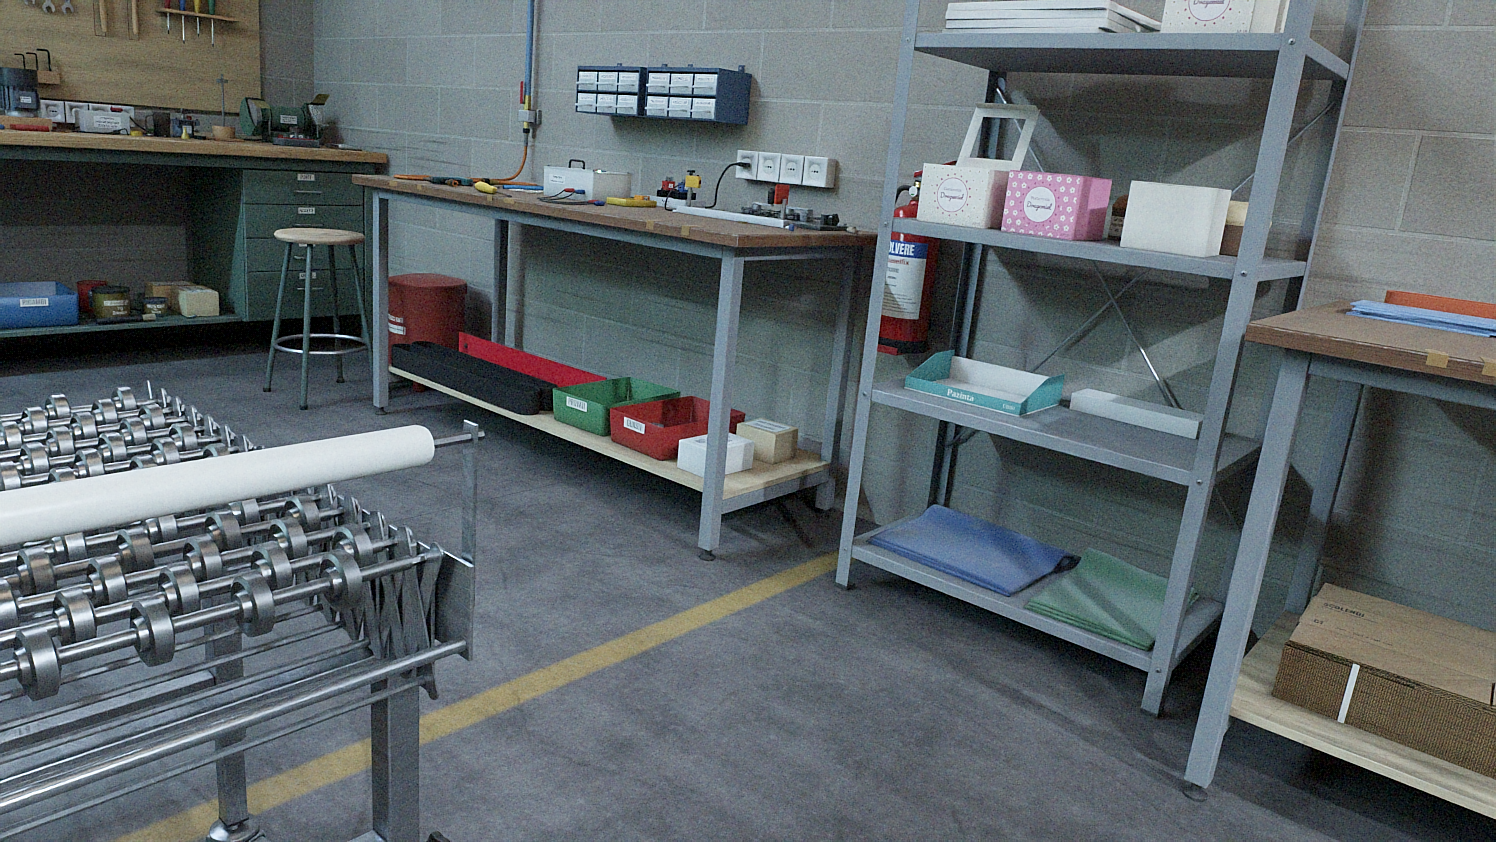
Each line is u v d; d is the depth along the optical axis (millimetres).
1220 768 1851
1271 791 1791
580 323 3745
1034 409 2270
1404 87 1969
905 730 1890
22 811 1452
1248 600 1640
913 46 2161
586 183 3023
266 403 3631
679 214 2814
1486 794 1513
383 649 909
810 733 1853
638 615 2258
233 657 879
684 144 3275
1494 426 1947
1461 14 1891
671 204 3083
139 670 1849
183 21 4286
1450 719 1588
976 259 2618
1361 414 2099
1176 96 2257
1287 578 2240
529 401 3113
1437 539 2037
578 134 3610
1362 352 1441
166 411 1180
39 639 623
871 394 2362
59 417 1118
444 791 1595
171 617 740
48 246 4148
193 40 4365
